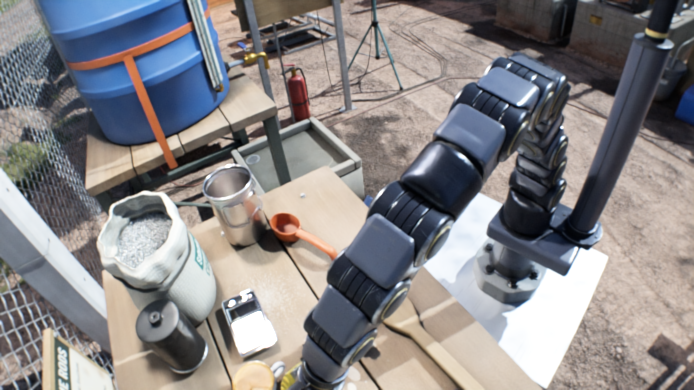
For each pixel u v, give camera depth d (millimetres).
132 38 928
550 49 2946
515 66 311
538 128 425
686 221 1459
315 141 1904
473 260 853
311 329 302
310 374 331
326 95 2662
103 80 981
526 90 288
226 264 748
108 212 1094
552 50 2929
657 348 1084
